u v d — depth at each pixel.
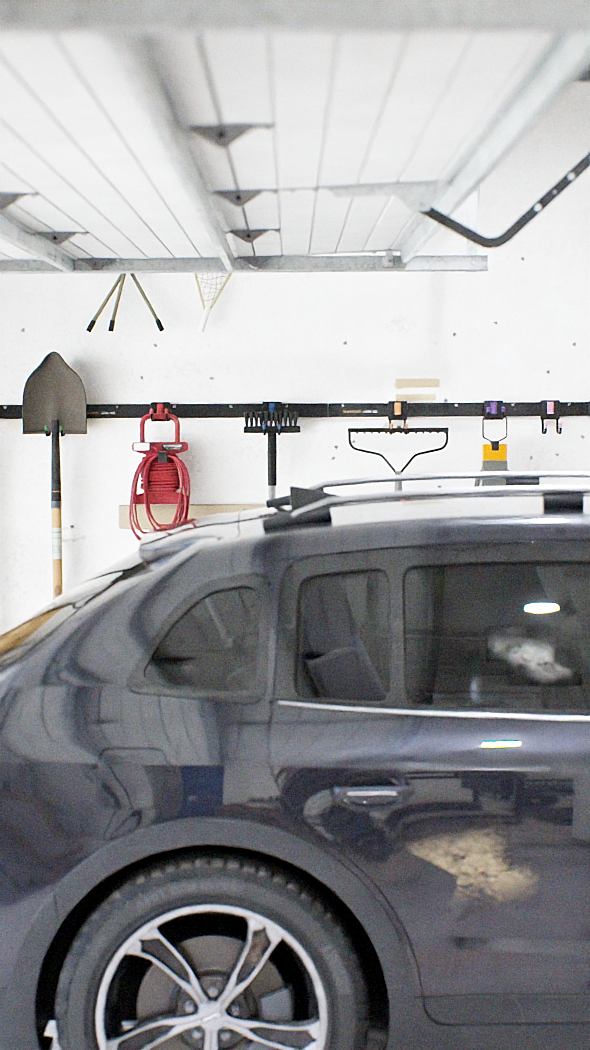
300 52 2.911
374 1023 5.473
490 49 2.969
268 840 5.071
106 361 7.832
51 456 7.775
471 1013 5.153
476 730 5.135
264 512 5.920
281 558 5.315
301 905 5.099
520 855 5.103
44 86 3.173
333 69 3.103
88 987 5.107
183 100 3.341
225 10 2.402
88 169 4.363
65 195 4.935
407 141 4.044
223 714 5.154
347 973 5.108
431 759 5.099
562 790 5.097
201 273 7.814
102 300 7.819
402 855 5.095
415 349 7.829
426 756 5.101
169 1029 5.159
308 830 5.079
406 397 7.839
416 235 6.354
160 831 5.069
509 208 7.800
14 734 5.133
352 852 5.085
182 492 7.859
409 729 5.134
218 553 5.343
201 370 7.834
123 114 3.503
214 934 5.192
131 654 5.243
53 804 5.092
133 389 7.838
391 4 2.401
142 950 5.129
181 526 5.846
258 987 5.189
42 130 3.706
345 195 4.871
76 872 5.083
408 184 4.870
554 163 7.791
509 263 7.812
